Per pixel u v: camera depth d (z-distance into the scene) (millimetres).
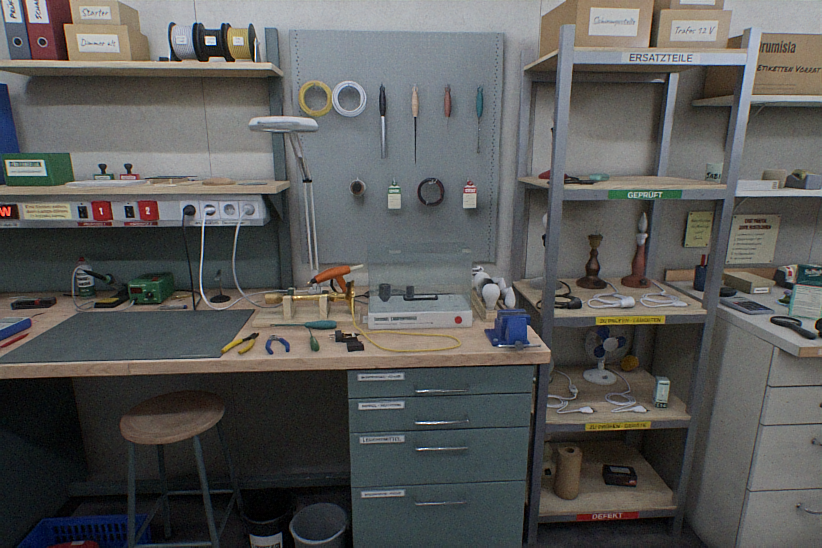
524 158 1970
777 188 1960
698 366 1785
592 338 2124
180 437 1539
